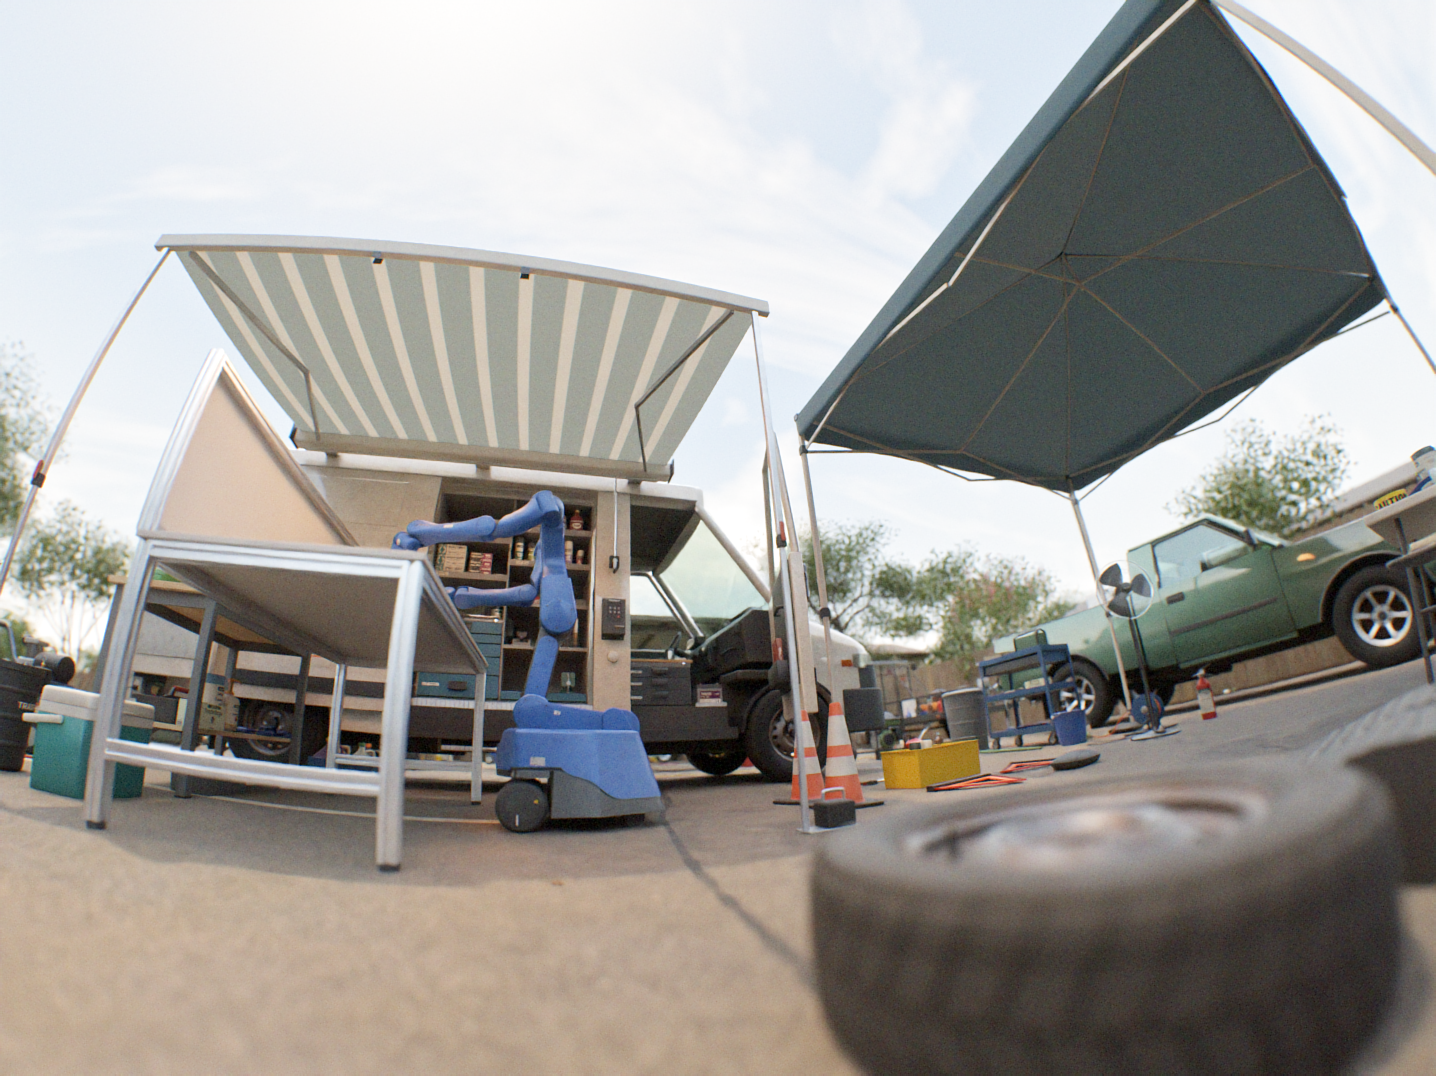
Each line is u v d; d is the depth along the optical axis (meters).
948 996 0.257
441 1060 0.318
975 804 0.646
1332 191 1.403
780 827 1.688
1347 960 0.146
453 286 2.178
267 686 2.742
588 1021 0.421
